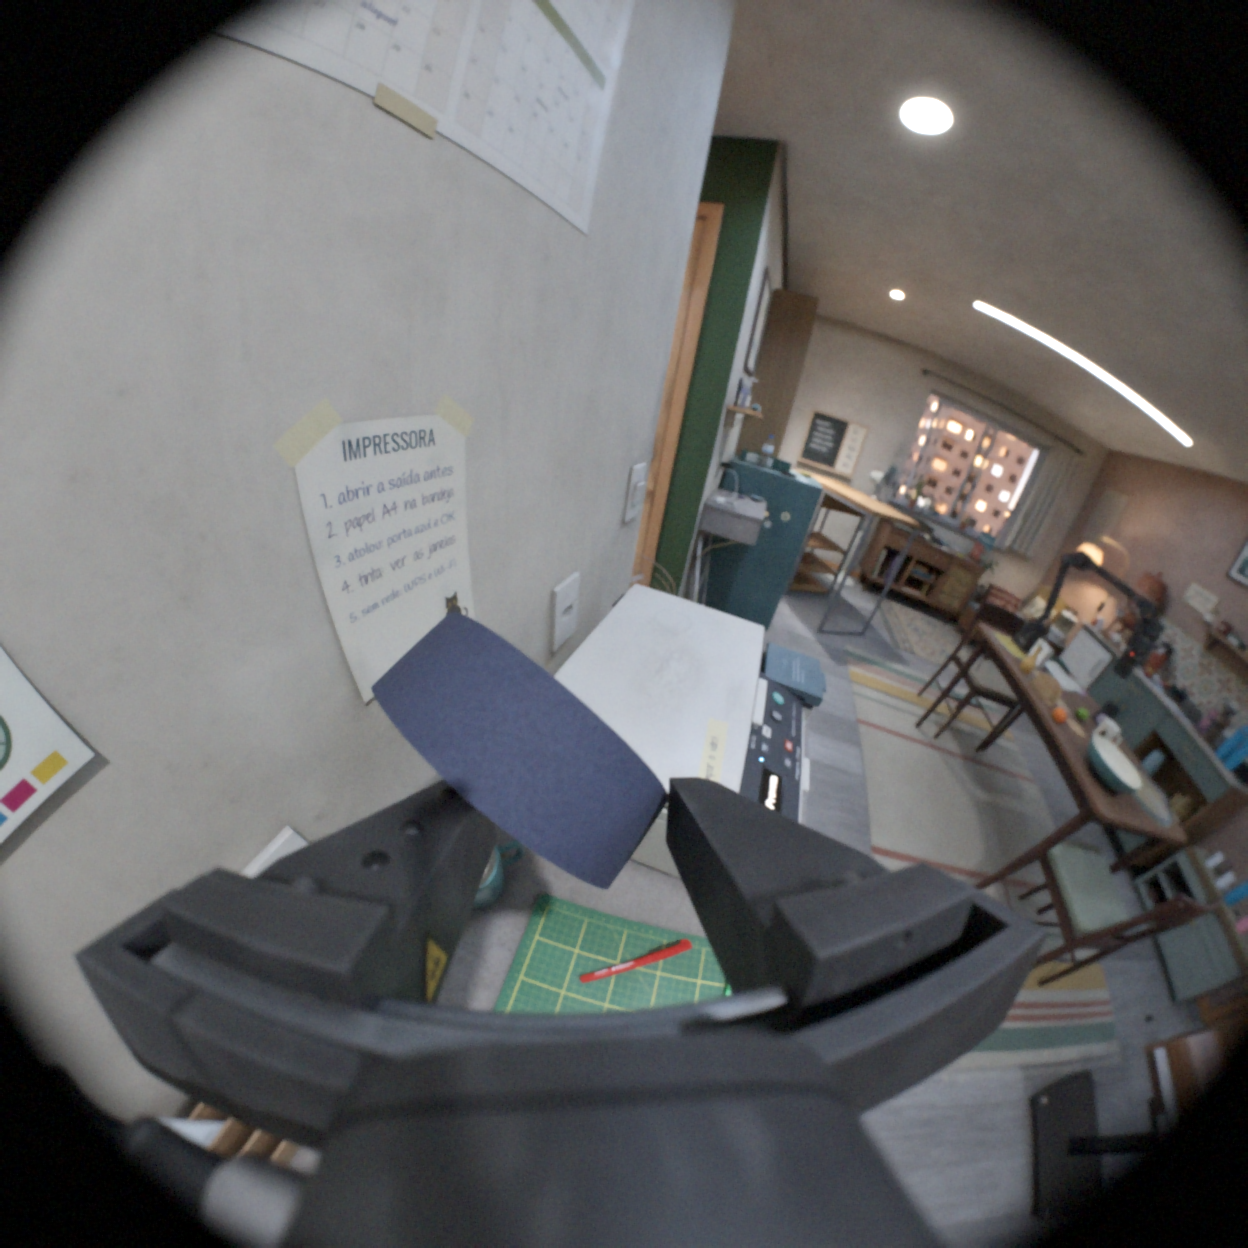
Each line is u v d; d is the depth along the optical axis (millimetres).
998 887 1026
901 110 351
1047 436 2148
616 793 96
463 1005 264
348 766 254
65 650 57
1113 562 1831
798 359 1889
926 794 1454
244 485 127
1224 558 773
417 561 272
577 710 94
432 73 67
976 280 1022
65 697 58
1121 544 1745
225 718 145
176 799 115
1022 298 932
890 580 2369
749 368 1593
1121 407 1143
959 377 2310
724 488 2078
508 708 89
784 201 1115
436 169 119
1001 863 1121
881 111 387
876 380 2664
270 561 156
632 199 294
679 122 265
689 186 381
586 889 402
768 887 58
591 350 383
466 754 81
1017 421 2238
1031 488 2493
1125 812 542
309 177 70
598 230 280
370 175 93
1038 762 1689
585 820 89
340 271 117
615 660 486
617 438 554
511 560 408
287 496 153
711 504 1690
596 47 112
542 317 283
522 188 178
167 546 98
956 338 1787
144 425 70
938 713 1988
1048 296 793
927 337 2031
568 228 245
